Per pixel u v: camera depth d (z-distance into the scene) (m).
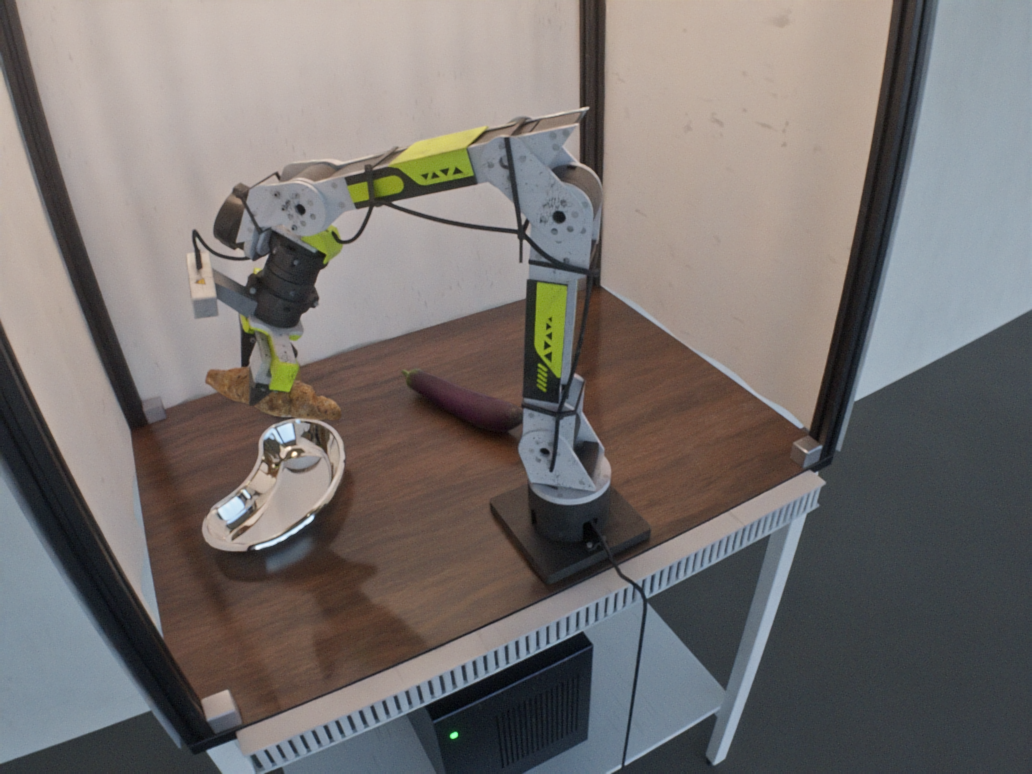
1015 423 2.350
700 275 1.092
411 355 1.182
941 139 2.002
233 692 0.684
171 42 0.839
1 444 0.411
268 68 0.919
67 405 0.691
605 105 1.162
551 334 0.682
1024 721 1.452
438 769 1.196
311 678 0.699
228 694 0.652
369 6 0.941
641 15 1.018
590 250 0.630
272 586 0.798
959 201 2.221
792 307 0.947
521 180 0.598
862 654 1.665
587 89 1.135
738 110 0.914
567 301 0.666
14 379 0.399
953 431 2.336
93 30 0.786
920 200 2.097
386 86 1.014
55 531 0.460
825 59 0.762
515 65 1.087
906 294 2.323
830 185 0.825
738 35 0.864
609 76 1.127
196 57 0.865
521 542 0.823
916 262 2.258
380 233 1.125
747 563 1.932
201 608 0.771
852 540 1.973
